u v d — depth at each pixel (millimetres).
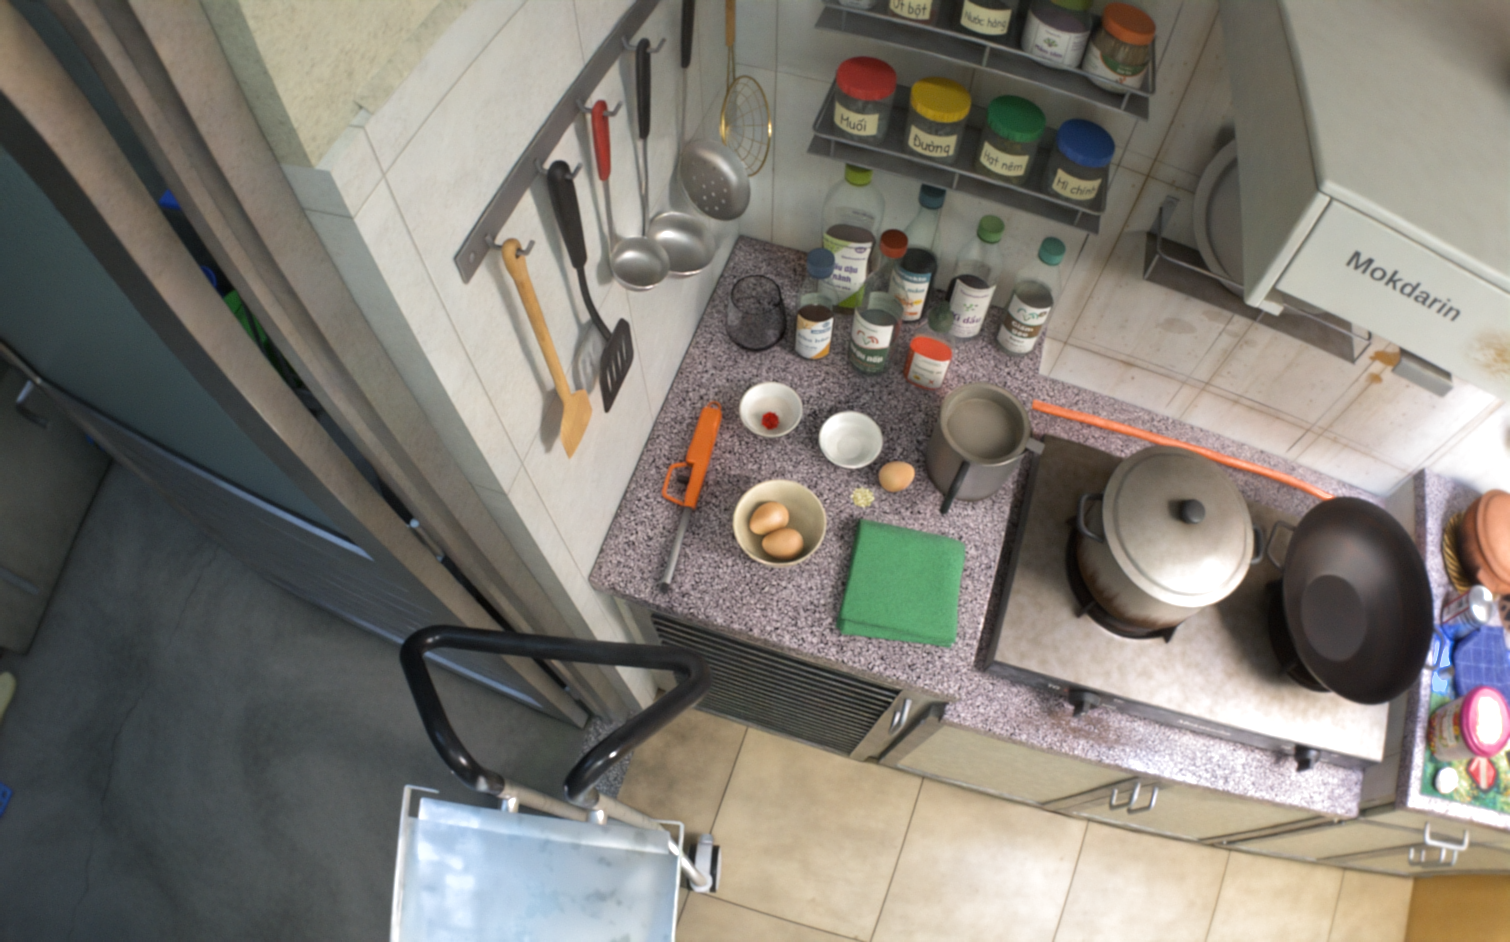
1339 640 1138
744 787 1858
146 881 1674
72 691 1873
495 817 977
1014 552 1294
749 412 1267
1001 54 847
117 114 1567
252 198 425
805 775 1870
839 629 1148
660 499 1224
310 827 1781
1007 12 801
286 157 430
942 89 960
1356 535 1167
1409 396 1139
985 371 1314
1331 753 1113
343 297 549
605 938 920
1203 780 1187
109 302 572
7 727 1811
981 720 1237
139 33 296
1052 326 1365
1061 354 1419
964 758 1533
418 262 558
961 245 1276
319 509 919
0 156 396
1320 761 1187
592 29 676
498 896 936
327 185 446
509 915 927
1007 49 805
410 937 907
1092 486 1294
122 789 1772
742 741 1901
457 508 825
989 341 1337
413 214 532
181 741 1844
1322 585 1177
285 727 1881
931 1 819
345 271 532
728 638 1278
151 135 354
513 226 675
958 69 991
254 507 1034
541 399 846
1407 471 1294
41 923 1596
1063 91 825
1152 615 1100
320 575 1454
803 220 1344
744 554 1191
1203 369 1313
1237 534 1066
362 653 1967
